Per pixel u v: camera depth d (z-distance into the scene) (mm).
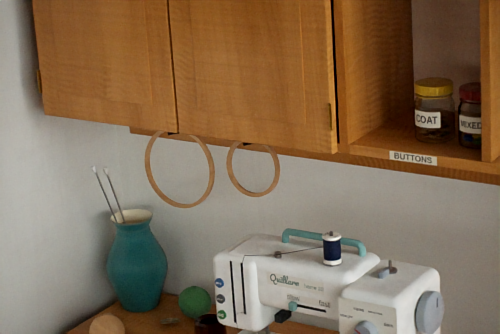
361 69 2245
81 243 2808
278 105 2268
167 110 2408
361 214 2575
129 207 2904
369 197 2553
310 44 2199
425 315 2132
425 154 2164
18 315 2668
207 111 2355
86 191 2801
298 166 2623
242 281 2283
